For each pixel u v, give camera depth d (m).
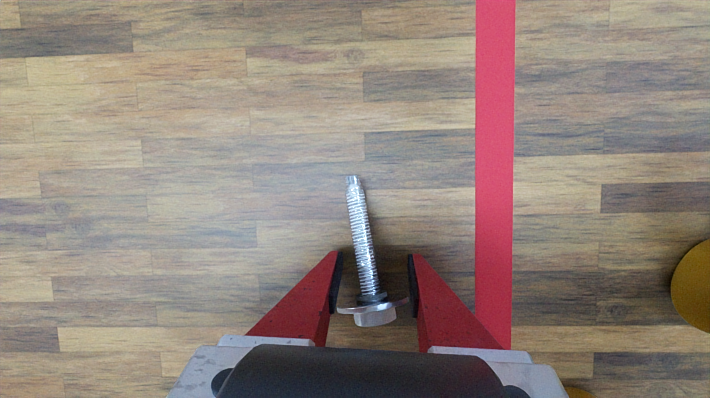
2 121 0.167
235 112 0.160
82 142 0.166
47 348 0.178
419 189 0.160
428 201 0.160
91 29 0.160
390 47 0.154
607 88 0.151
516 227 0.159
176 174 0.165
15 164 0.168
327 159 0.160
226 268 0.168
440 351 0.094
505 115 0.154
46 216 0.170
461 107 0.155
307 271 0.166
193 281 0.170
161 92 0.161
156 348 0.175
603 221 0.157
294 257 0.166
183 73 0.160
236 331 0.171
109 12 0.159
